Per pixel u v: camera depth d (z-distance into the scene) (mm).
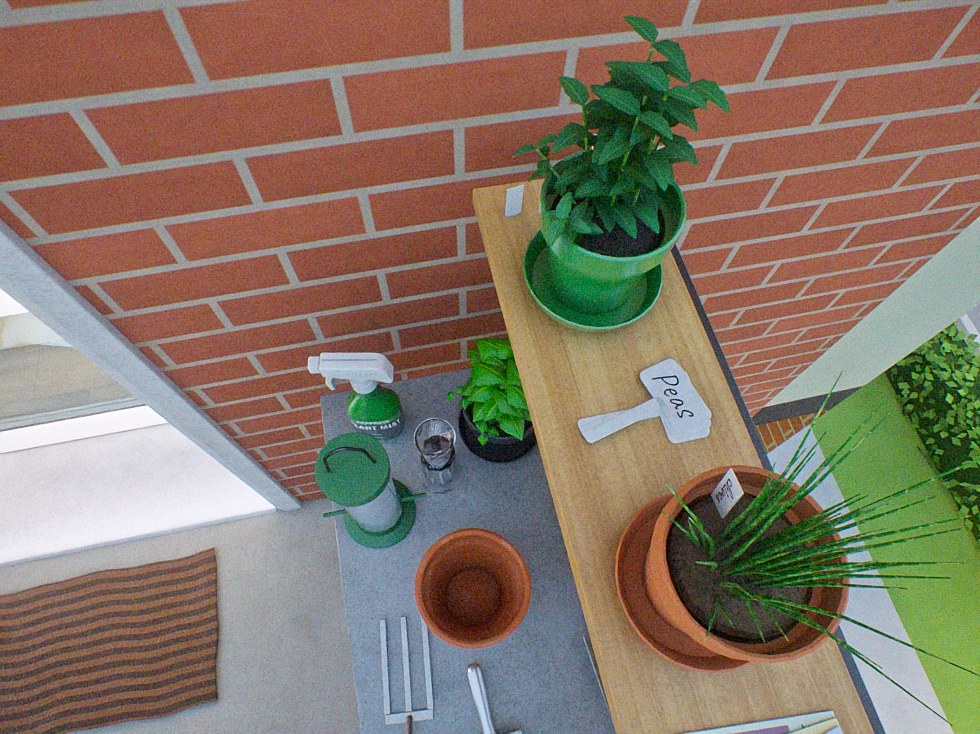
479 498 846
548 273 511
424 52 525
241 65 498
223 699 1423
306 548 1584
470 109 592
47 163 538
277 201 643
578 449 470
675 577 348
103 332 752
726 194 810
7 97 477
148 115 519
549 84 586
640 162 383
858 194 882
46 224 599
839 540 282
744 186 803
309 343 914
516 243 554
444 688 740
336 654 1476
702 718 392
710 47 588
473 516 835
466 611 773
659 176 374
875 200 907
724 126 692
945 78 700
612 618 417
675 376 494
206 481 1644
